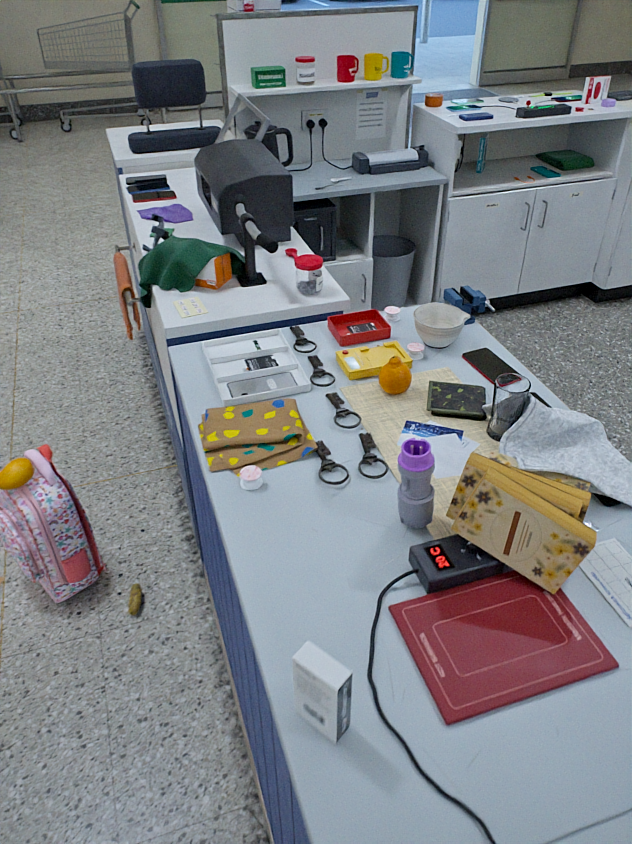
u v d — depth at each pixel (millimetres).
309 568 1059
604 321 3435
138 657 1906
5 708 1786
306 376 1457
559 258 3410
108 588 2100
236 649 1400
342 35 2883
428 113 3054
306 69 2802
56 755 1686
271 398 1427
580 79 8241
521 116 2945
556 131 3466
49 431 2733
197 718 1761
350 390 1445
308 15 2796
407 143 3250
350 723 857
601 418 2784
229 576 1203
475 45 7833
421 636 949
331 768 813
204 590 2092
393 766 814
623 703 877
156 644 1939
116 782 1633
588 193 3239
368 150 3209
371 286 3160
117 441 2679
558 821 764
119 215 4657
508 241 3252
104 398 2915
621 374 3045
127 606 2045
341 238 3254
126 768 1660
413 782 799
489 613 979
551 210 3228
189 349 1587
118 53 6076
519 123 2915
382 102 3099
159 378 2414
